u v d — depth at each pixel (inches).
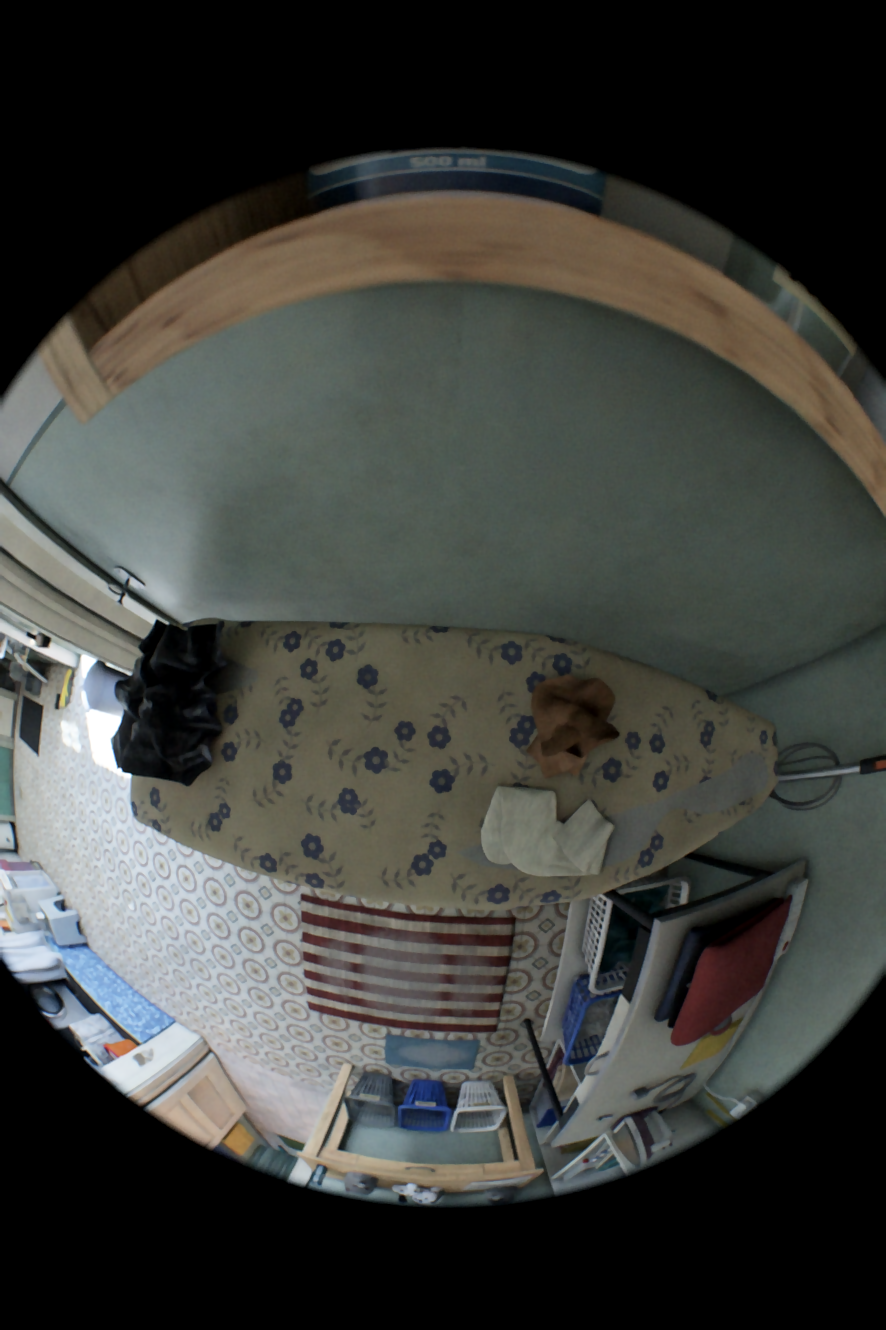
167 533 11.62
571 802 14.74
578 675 16.35
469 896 13.55
